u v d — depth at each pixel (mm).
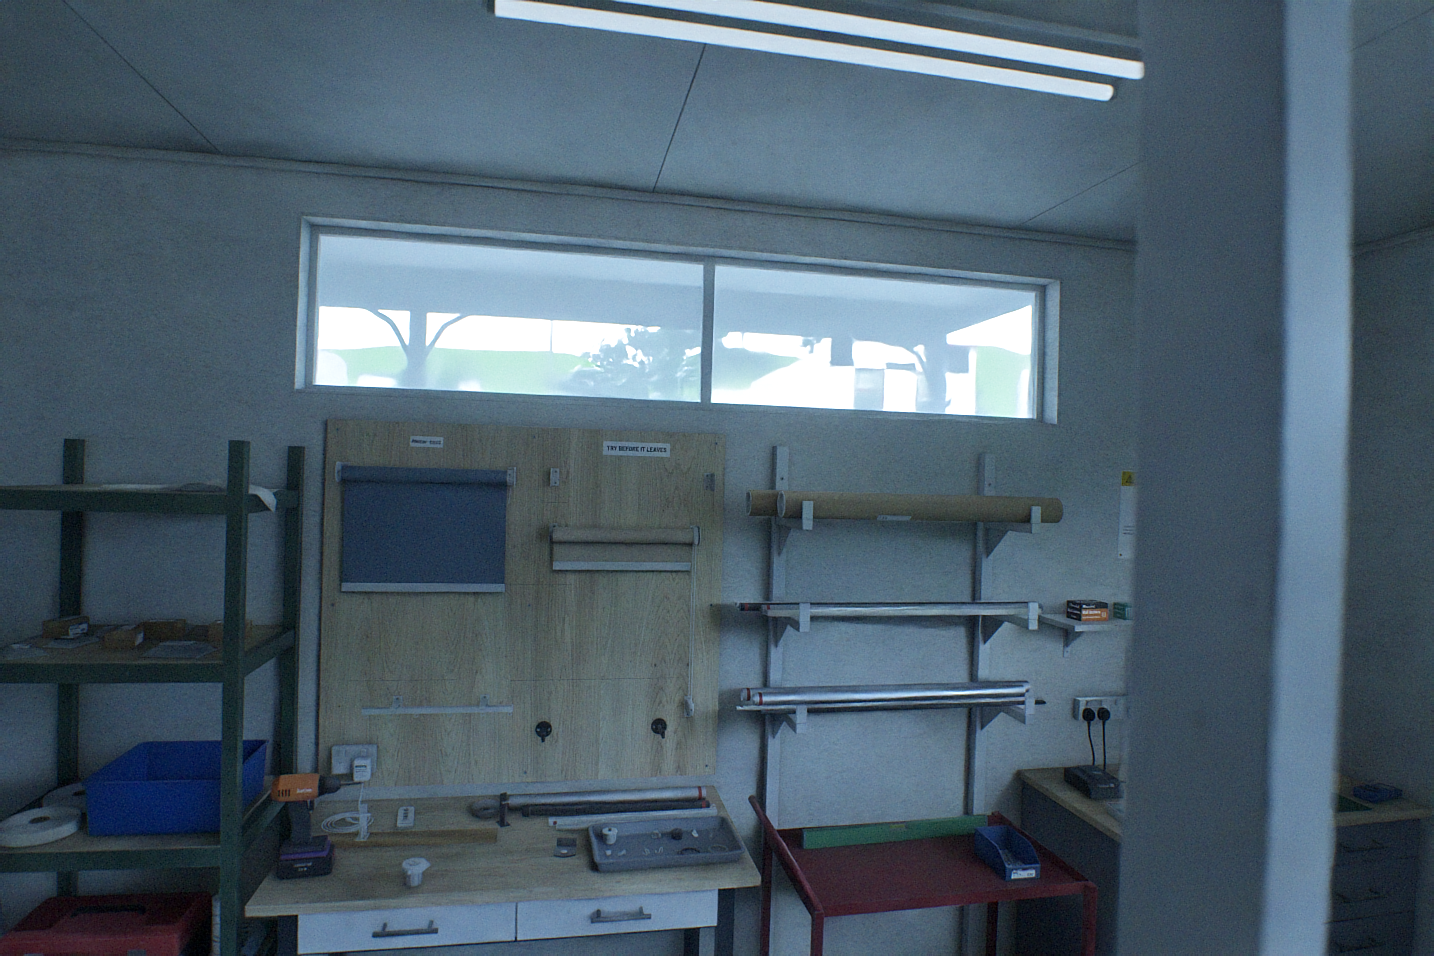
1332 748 447
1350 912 2273
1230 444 474
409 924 1759
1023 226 2563
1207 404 493
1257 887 443
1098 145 1929
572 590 2313
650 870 1874
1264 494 450
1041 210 2406
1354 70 1521
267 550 2171
